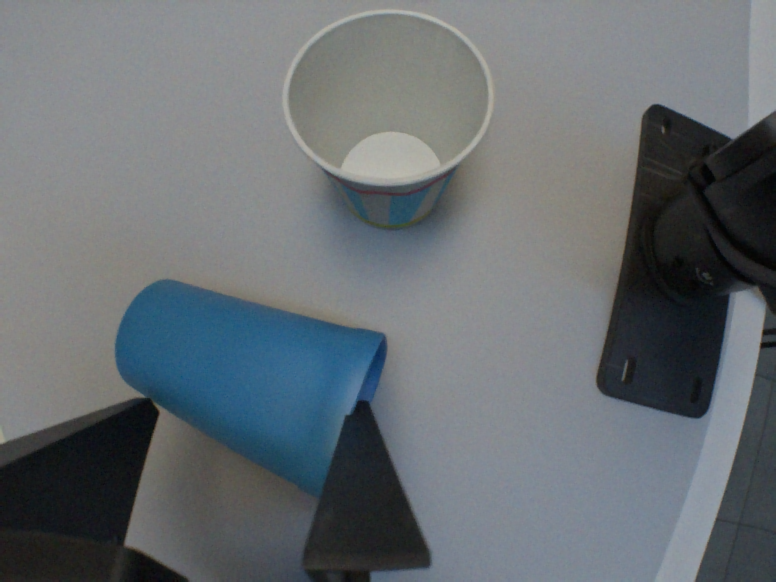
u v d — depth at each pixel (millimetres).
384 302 236
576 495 217
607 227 242
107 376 229
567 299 235
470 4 270
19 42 275
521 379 228
